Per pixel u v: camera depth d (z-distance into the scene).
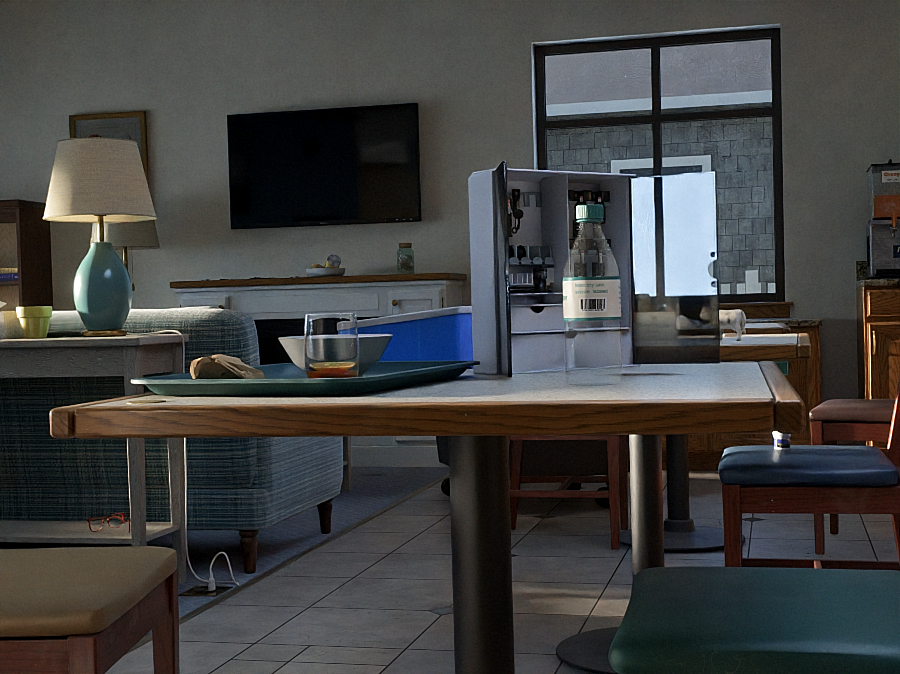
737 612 1.499
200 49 7.496
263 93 7.414
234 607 3.742
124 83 7.614
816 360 6.223
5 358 3.927
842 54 6.669
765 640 1.395
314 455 4.622
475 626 1.621
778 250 6.881
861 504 2.803
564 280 1.487
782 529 4.760
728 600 1.561
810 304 6.746
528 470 5.156
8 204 7.423
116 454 4.251
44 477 4.330
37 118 7.754
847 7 6.656
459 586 1.632
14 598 1.698
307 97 7.353
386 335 1.675
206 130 7.504
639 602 1.579
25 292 7.487
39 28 7.731
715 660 1.389
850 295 6.698
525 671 3.009
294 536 4.885
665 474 6.341
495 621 1.622
